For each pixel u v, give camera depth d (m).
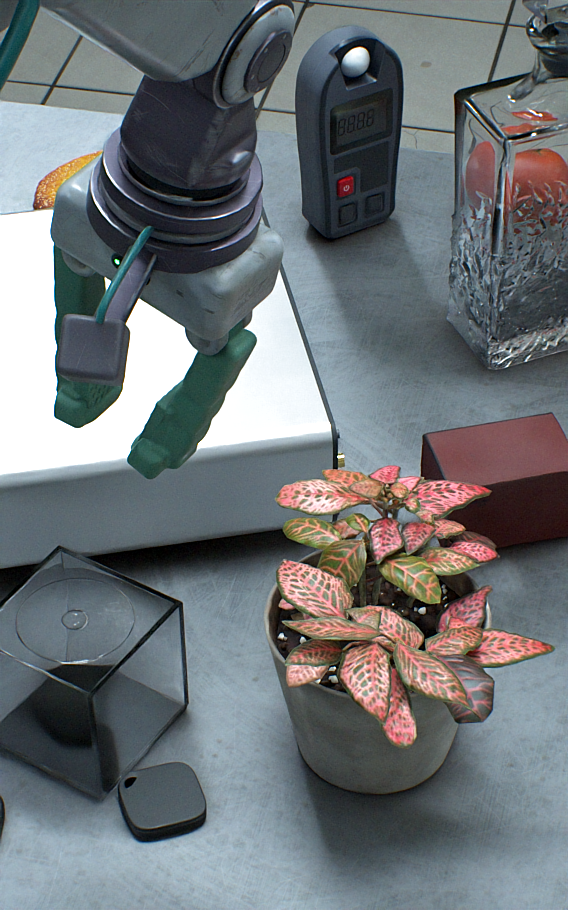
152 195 0.903
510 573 1.282
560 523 1.293
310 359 1.299
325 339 1.436
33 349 1.308
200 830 1.150
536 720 1.201
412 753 1.138
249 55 0.848
